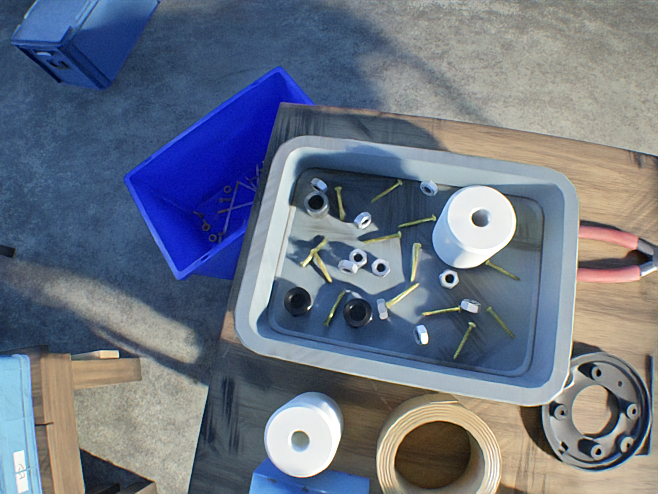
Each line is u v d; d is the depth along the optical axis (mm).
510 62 1355
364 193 401
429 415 305
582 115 1269
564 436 328
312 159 396
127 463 1170
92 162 1481
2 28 1854
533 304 351
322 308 377
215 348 1231
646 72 1280
